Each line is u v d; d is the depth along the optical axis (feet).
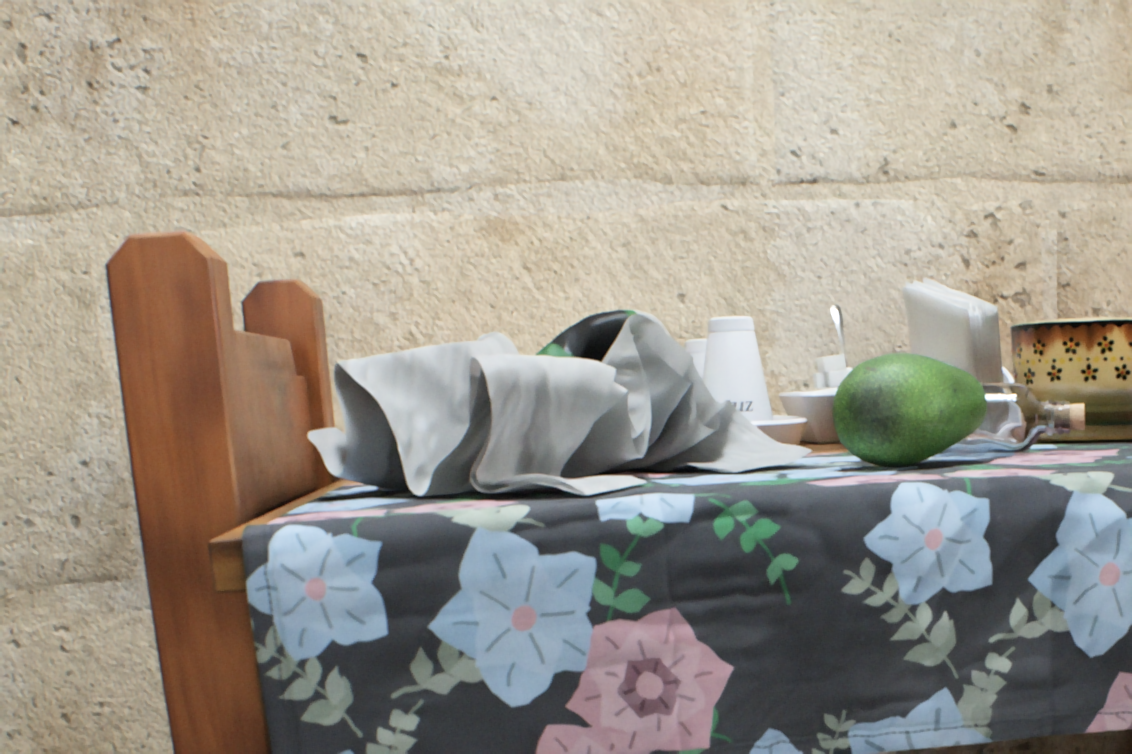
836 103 3.432
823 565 1.888
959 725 1.994
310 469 2.810
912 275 3.586
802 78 3.396
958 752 3.941
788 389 3.583
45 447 3.177
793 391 3.588
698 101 3.352
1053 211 3.635
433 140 3.227
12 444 3.156
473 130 3.244
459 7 3.165
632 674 1.859
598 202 3.360
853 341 3.593
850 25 3.391
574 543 1.806
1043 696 2.017
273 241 3.195
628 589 1.832
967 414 2.309
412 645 1.784
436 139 3.228
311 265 3.230
